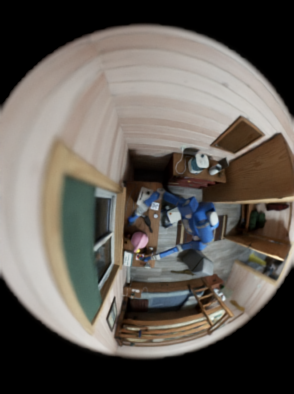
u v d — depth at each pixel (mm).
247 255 1965
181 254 2102
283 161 271
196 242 912
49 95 117
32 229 152
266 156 519
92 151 484
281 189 335
